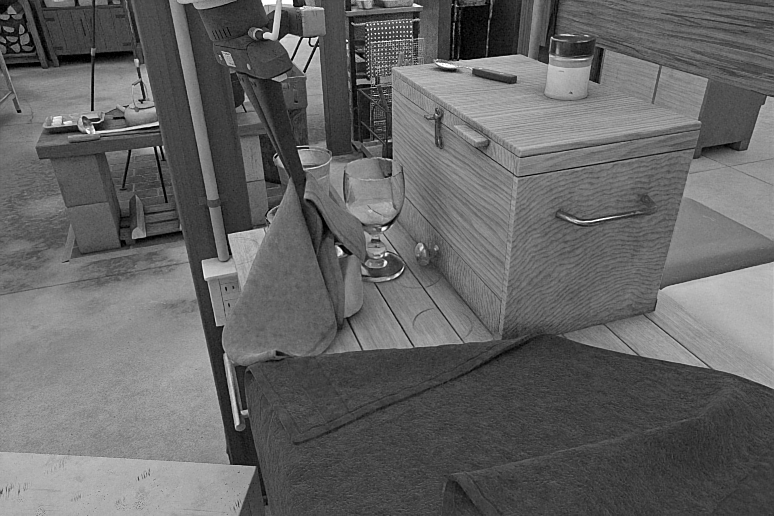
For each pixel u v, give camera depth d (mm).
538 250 661
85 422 1652
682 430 560
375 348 721
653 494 530
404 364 671
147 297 2176
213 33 569
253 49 555
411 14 3364
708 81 3040
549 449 578
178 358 1877
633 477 534
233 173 1021
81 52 5337
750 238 1317
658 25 862
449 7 4276
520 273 668
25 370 1845
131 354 1899
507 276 665
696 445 557
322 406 627
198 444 1575
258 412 652
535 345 706
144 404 1706
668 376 665
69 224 2692
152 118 2342
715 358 697
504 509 505
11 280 2293
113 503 706
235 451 1319
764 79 725
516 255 654
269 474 610
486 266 711
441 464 565
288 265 695
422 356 679
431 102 779
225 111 969
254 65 560
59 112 4175
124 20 5329
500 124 658
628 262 718
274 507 608
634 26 906
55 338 1978
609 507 510
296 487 545
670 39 846
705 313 1089
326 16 3020
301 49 5936
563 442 585
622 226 686
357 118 3541
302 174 680
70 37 5259
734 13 748
